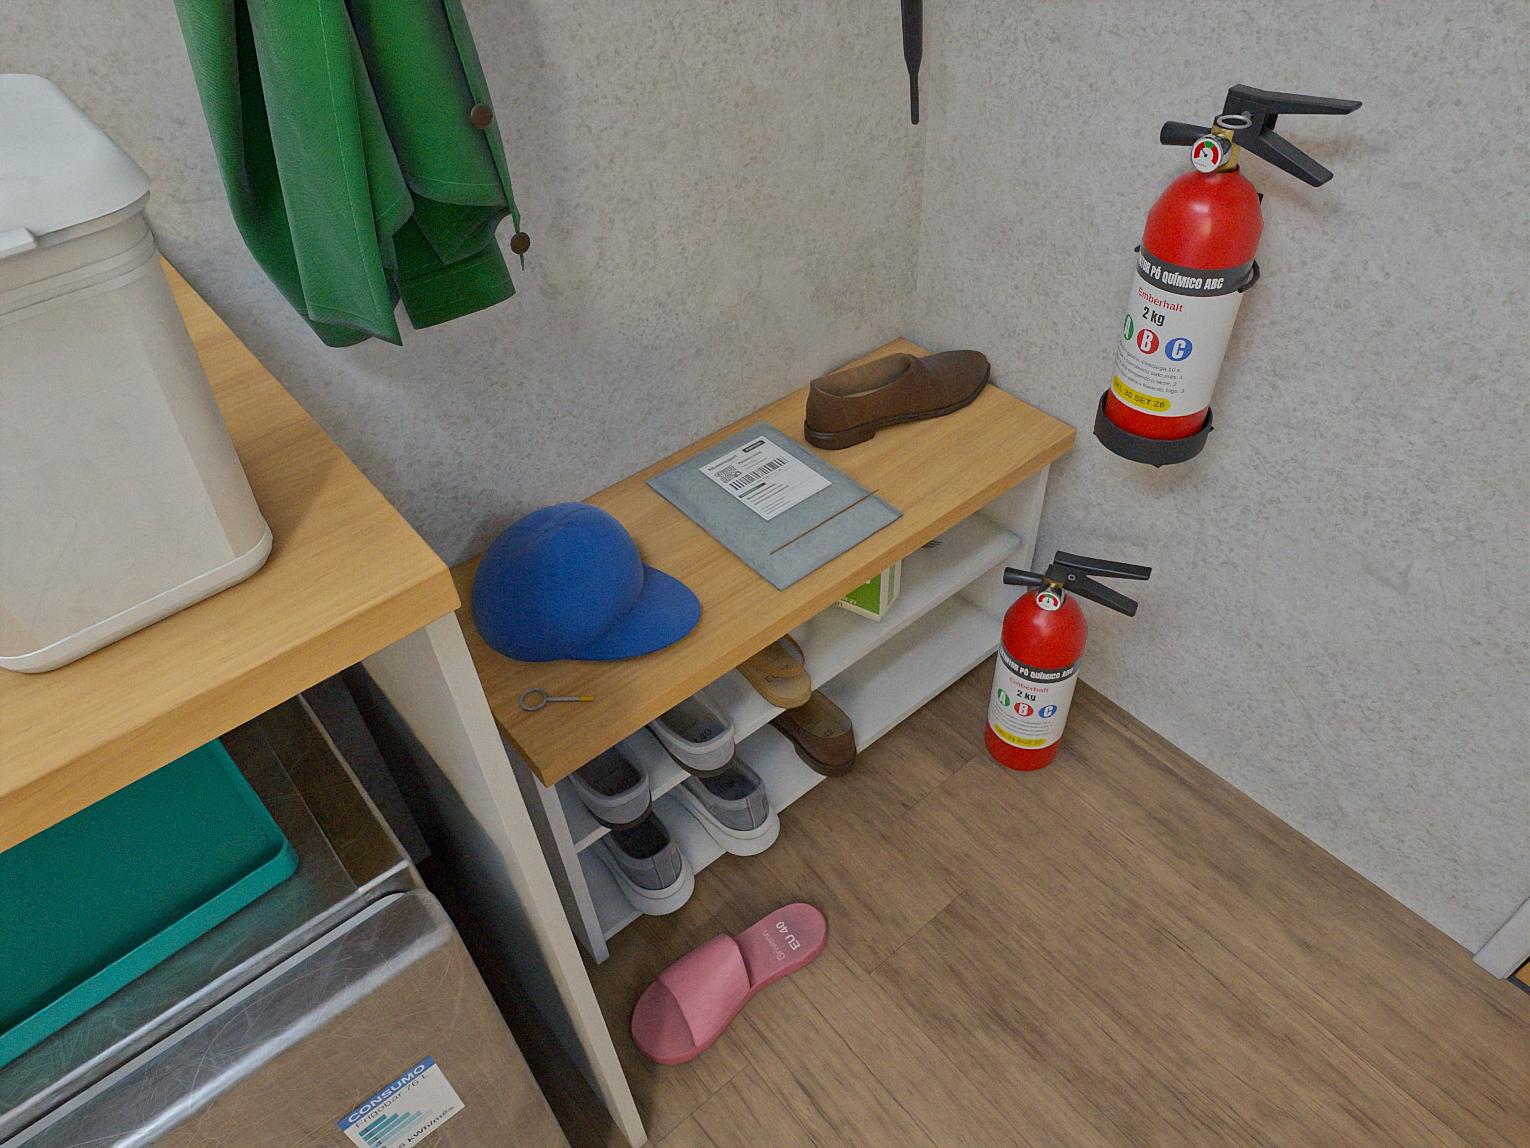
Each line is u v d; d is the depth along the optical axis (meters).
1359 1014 1.220
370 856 0.709
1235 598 1.292
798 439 1.333
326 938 0.684
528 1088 0.855
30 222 0.364
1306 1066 1.181
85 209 0.372
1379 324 0.994
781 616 1.107
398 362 1.012
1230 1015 1.226
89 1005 0.634
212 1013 0.651
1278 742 1.350
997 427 1.333
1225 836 1.398
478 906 1.217
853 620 1.380
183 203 0.820
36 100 0.424
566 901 1.254
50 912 0.686
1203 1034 1.212
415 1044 0.712
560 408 1.171
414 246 0.884
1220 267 0.989
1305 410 1.097
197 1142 0.616
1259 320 1.089
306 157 0.716
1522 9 0.797
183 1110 0.600
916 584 1.424
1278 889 1.339
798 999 1.264
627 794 1.130
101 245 0.388
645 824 1.341
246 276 0.879
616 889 1.318
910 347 1.480
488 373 1.085
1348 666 1.209
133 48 0.747
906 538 1.188
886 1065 1.203
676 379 1.263
